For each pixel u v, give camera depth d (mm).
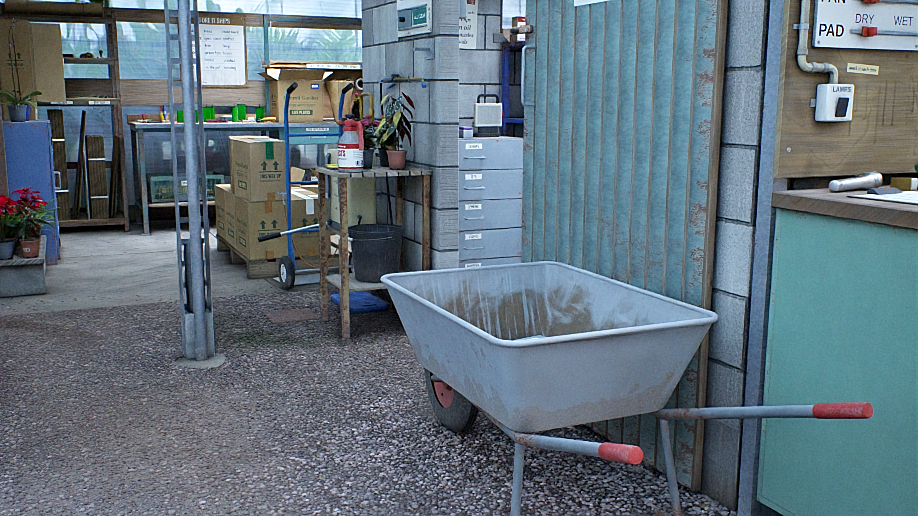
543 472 2735
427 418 3194
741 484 2421
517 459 2148
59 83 6495
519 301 2902
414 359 3900
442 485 2642
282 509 2481
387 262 4338
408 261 4651
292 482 2657
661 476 2705
